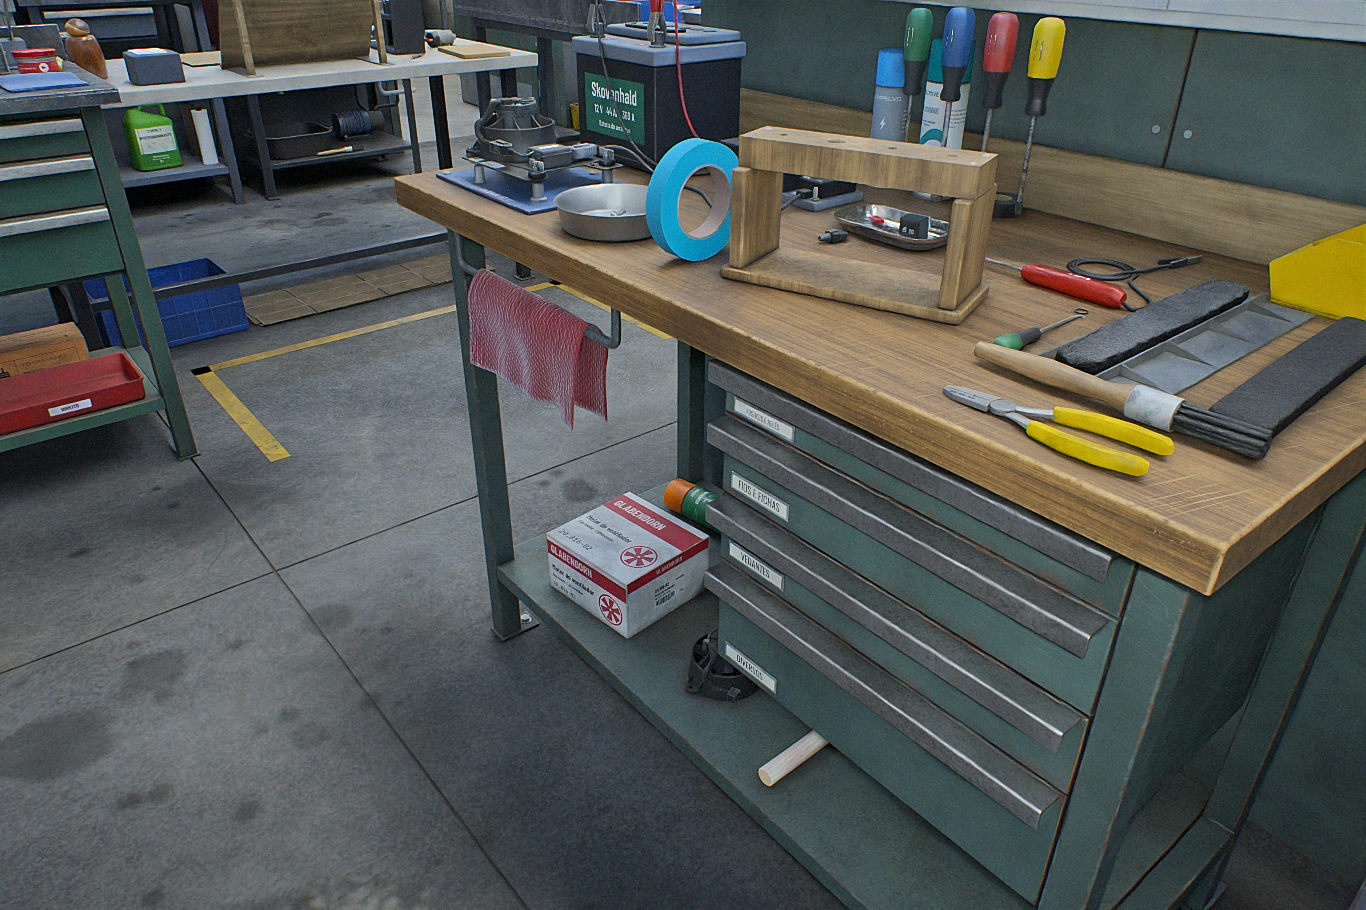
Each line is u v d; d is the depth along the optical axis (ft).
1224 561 1.984
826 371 2.702
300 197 15.003
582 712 5.420
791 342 2.867
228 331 10.164
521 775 5.025
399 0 10.133
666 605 5.250
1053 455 2.279
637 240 3.741
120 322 8.309
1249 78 3.402
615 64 4.624
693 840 4.679
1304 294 3.086
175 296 9.311
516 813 4.813
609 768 5.068
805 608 3.445
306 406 8.726
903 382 2.628
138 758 5.114
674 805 4.861
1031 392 2.577
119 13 12.700
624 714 5.408
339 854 4.601
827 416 2.918
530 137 4.336
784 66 5.066
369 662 5.770
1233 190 3.504
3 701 5.475
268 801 4.872
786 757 4.278
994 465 2.345
